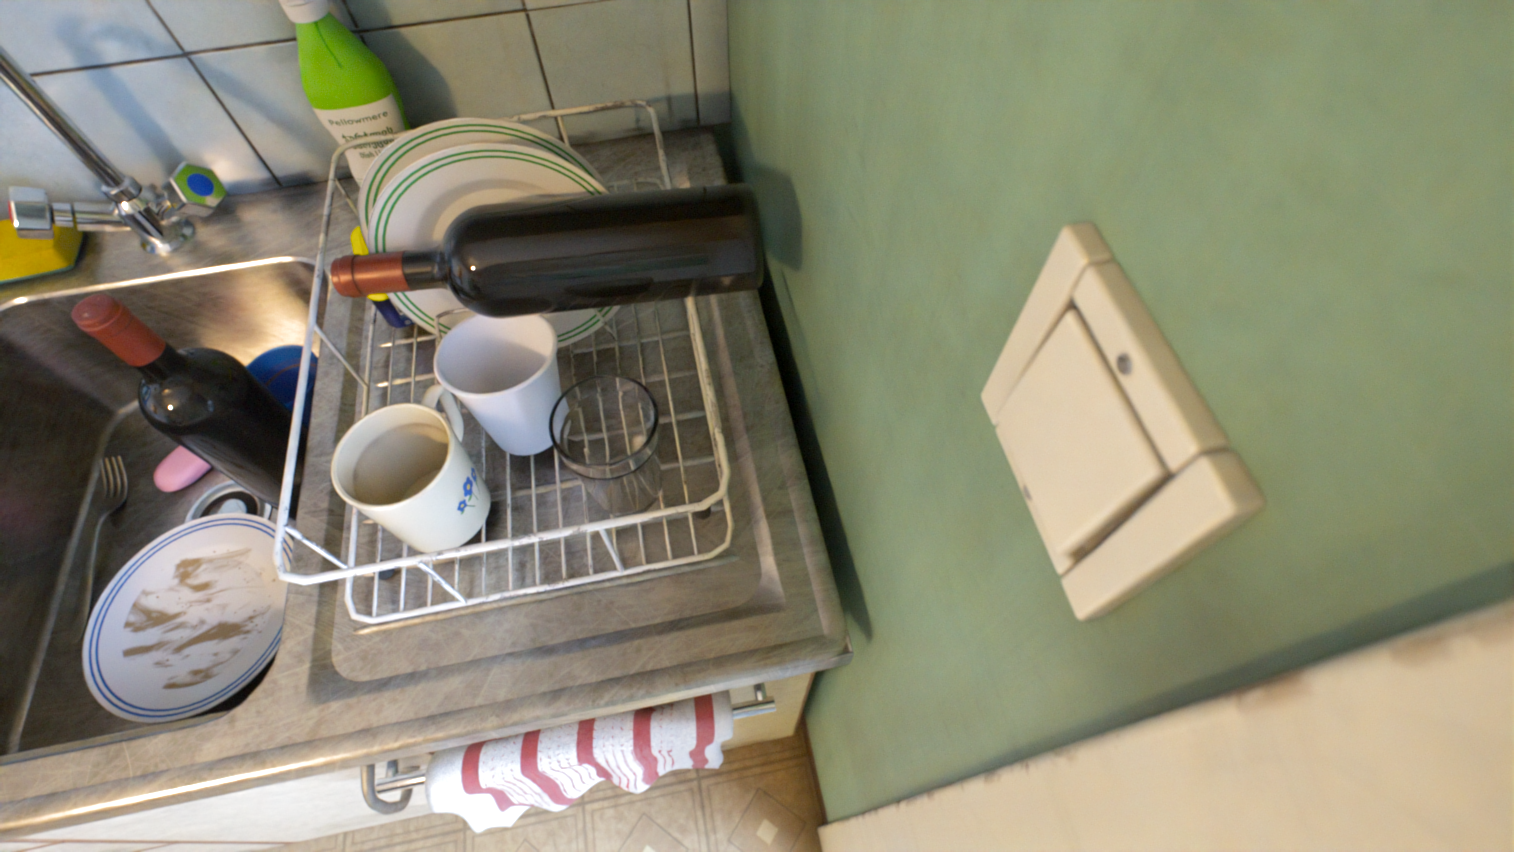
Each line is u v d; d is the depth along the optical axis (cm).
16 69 57.9
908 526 39.7
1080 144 18.4
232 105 68.7
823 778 106.3
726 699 58.1
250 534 72.7
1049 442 20.3
